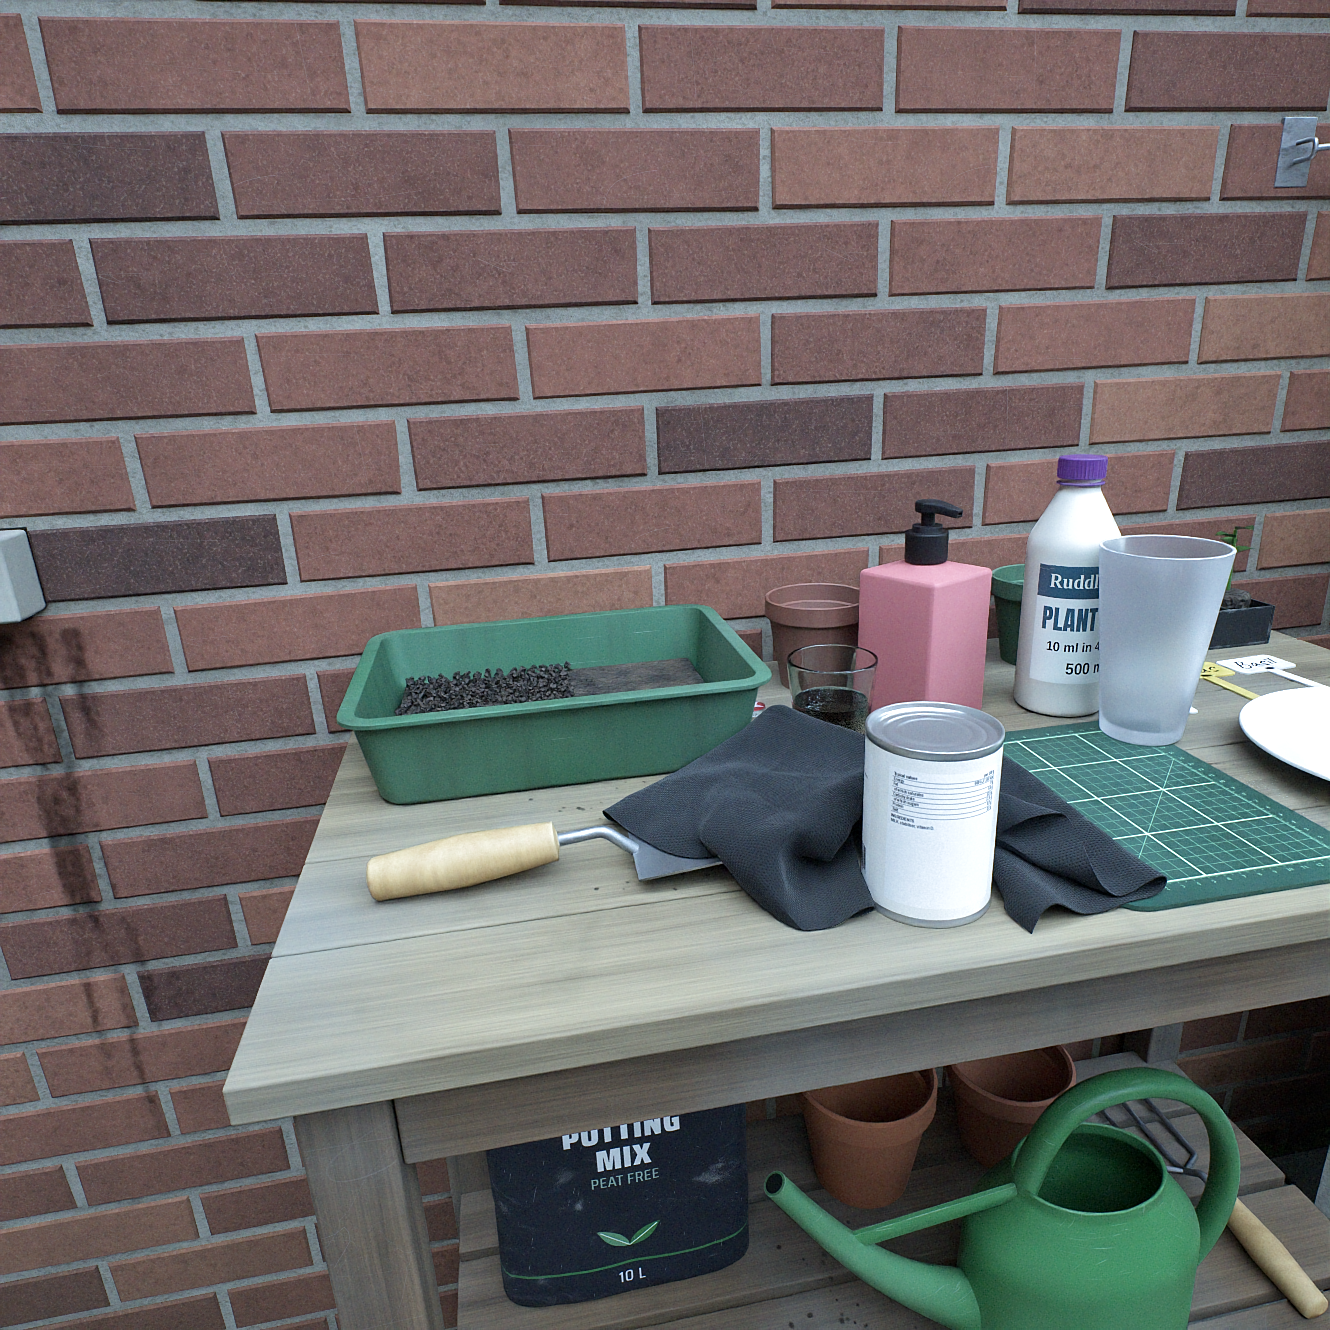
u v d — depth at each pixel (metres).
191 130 0.707
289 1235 1.056
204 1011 0.945
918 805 0.473
